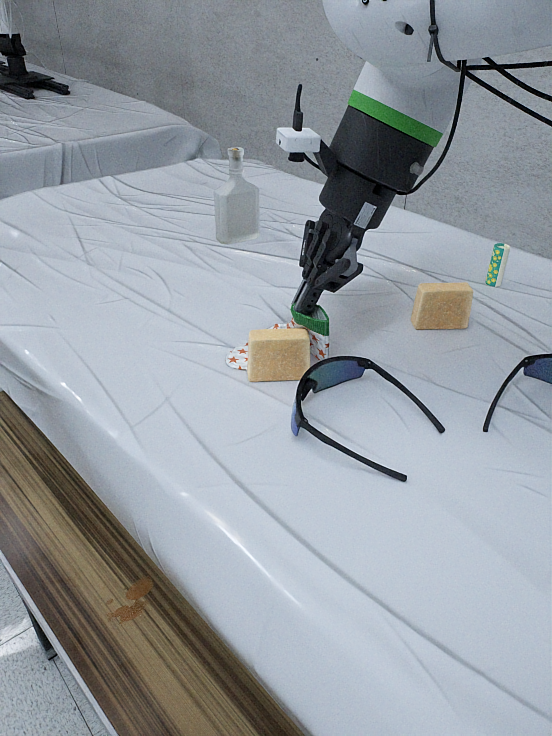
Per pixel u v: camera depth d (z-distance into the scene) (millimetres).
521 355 798
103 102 2098
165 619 803
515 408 705
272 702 716
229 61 2149
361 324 860
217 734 686
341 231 643
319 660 458
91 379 730
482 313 891
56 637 781
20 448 1076
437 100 563
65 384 711
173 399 710
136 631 789
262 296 928
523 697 425
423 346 815
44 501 973
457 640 462
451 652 450
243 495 577
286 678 473
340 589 490
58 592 835
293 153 599
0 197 1571
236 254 1056
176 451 627
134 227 1151
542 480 609
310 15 1781
